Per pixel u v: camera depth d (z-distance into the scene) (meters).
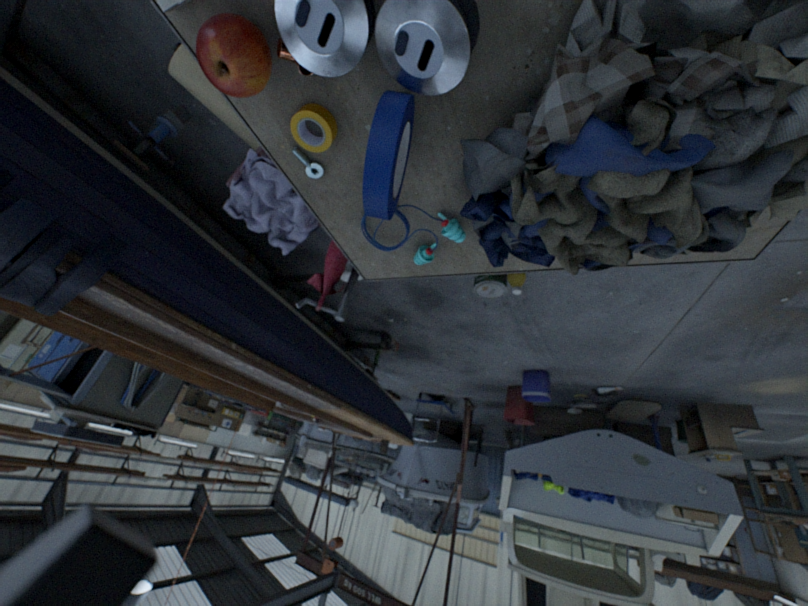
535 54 0.221
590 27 0.183
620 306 1.614
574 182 0.226
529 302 1.809
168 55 0.942
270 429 11.223
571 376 2.714
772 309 1.308
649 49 0.177
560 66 0.171
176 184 1.577
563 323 1.925
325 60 0.222
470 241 0.441
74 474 6.023
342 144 0.344
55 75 0.984
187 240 0.892
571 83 0.172
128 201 0.731
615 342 1.978
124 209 0.710
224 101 0.553
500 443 8.660
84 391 2.178
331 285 0.615
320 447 6.368
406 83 0.231
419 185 0.374
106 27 0.884
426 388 4.309
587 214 0.248
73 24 0.889
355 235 0.492
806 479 3.522
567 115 0.180
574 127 0.186
